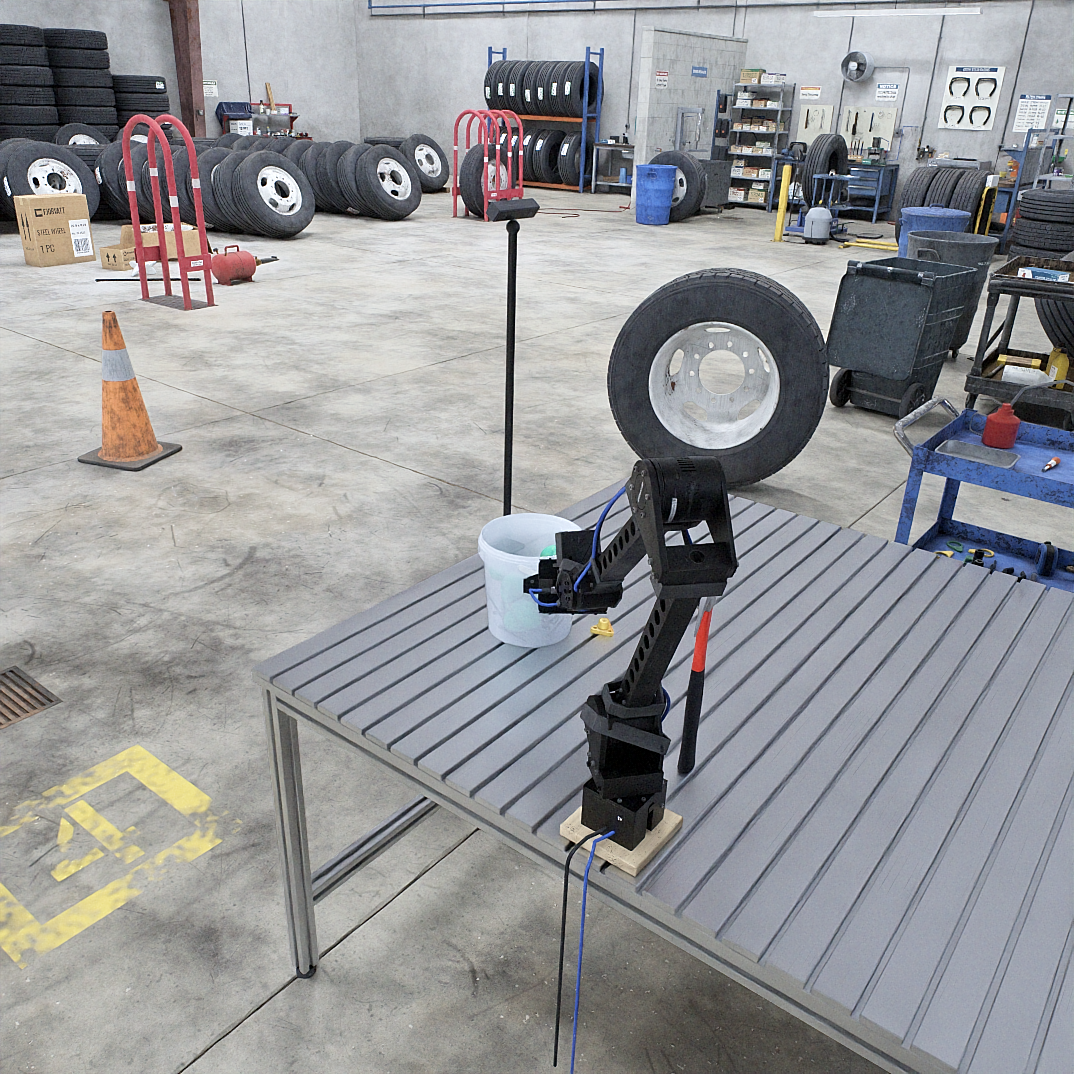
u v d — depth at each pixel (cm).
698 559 98.9
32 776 250.4
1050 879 125.7
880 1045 105.6
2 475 438.1
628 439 451.1
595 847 124.4
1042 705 162.5
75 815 237.6
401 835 208.6
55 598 336.3
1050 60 1343.7
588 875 127.2
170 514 404.8
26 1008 188.1
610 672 167.4
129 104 1687.4
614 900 127.3
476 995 194.2
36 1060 178.2
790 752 148.4
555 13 1802.2
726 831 131.9
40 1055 179.1
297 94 2055.0
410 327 738.1
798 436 423.8
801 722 155.7
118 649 307.6
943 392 618.9
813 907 119.9
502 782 139.7
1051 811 137.9
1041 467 252.9
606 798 123.9
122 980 194.6
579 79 1716.7
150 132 755.3
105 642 311.2
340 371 617.2
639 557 118.9
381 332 719.7
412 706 156.2
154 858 225.5
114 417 448.4
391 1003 191.8
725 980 199.5
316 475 450.8
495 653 171.8
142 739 266.0
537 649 173.5
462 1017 189.4
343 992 193.8
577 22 1779.8
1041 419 571.6
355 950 203.3
